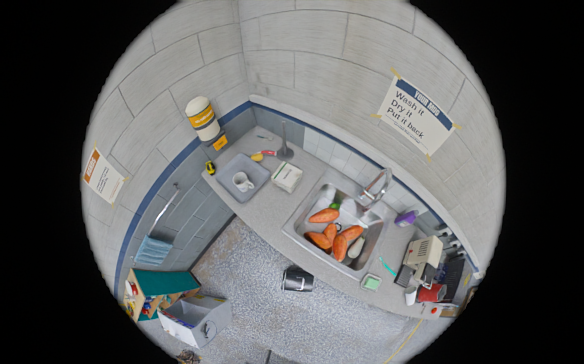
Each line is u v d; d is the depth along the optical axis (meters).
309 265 0.590
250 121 0.981
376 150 0.547
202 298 0.915
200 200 0.953
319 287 1.206
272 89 0.672
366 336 0.720
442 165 0.322
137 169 0.367
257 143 0.959
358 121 0.521
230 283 1.187
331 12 0.176
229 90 0.652
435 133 0.282
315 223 0.861
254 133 1.013
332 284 0.535
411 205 0.586
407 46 0.142
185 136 0.586
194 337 0.271
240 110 0.831
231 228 1.525
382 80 0.313
